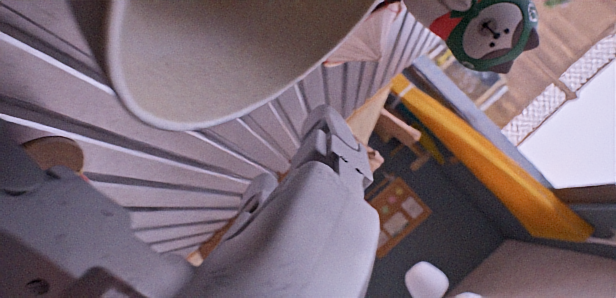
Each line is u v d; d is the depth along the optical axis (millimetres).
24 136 172
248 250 87
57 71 155
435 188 5006
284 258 87
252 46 139
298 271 87
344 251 98
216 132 326
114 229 92
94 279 84
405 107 4090
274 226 93
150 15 119
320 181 115
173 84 114
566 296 2994
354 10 138
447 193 4986
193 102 116
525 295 3434
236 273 83
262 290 81
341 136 173
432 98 3750
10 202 80
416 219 4947
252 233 92
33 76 149
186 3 131
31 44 143
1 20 138
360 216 115
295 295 83
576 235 2825
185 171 349
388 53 541
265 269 84
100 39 63
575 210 2900
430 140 4347
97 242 86
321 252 93
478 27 290
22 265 77
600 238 2895
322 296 86
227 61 133
